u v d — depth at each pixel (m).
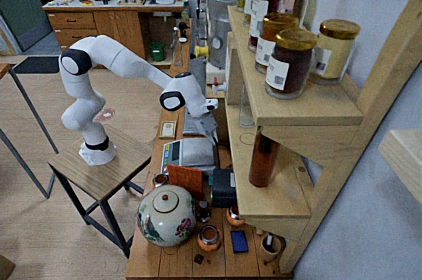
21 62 4.031
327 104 0.454
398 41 0.357
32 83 3.532
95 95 1.217
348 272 0.566
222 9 1.095
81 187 1.308
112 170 1.386
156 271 0.915
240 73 0.923
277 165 0.767
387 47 0.376
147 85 3.485
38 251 1.764
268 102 0.460
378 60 0.395
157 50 3.671
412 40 0.343
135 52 3.617
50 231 1.874
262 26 0.578
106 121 2.872
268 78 0.464
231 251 0.967
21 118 2.922
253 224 0.674
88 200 2.077
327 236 0.662
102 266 1.685
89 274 1.648
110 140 1.452
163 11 3.271
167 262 0.938
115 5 3.243
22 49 4.334
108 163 1.425
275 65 0.435
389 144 0.185
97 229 1.765
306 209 0.653
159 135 1.457
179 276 0.902
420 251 0.389
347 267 0.570
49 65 3.946
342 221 0.589
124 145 1.536
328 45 0.460
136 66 0.976
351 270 0.555
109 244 1.798
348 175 0.535
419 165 0.161
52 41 4.709
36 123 2.850
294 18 0.488
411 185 0.167
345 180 0.547
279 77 0.440
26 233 1.865
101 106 1.285
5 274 1.627
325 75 0.491
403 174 0.173
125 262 1.704
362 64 0.512
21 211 2.003
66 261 1.711
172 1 3.551
